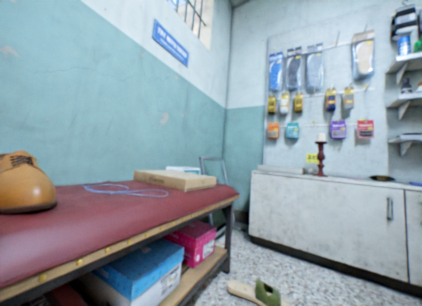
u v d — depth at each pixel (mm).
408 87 1022
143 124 918
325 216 969
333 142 1300
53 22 589
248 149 1658
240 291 708
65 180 623
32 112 546
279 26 1672
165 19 1052
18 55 518
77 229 284
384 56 1217
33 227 251
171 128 1110
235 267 907
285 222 1067
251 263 955
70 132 634
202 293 711
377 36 1253
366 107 1229
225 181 1485
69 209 323
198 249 711
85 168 679
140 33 896
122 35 809
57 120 601
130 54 846
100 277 486
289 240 1043
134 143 871
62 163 614
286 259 1026
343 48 1352
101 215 329
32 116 546
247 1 1902
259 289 683
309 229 999
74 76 643
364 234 877
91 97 695
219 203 706
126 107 831
